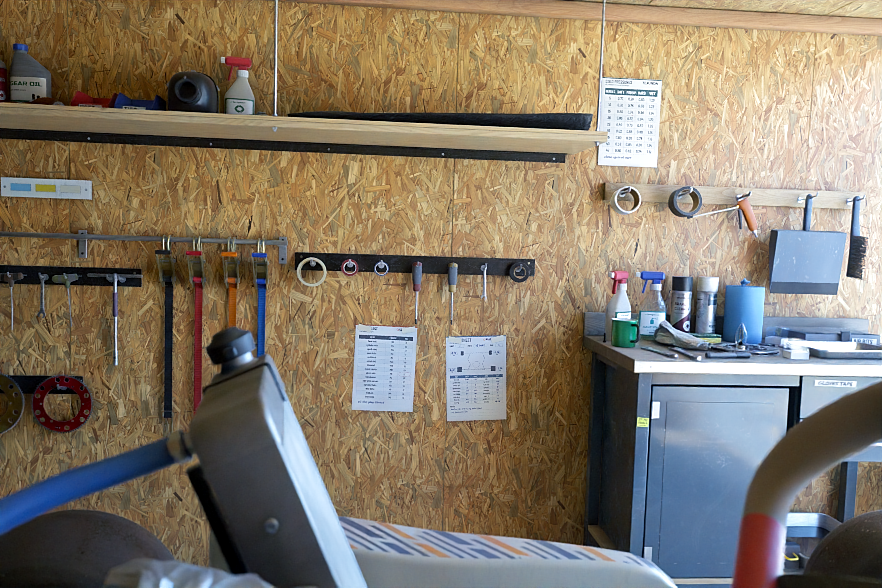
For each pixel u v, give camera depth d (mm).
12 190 2433
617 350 2308
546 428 2686
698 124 2647
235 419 583
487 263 2609
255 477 585
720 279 2700
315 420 2604
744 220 2690
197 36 2468
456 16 2537
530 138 2224
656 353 2272
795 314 2736
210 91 2237
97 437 2543
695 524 2247
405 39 2528
